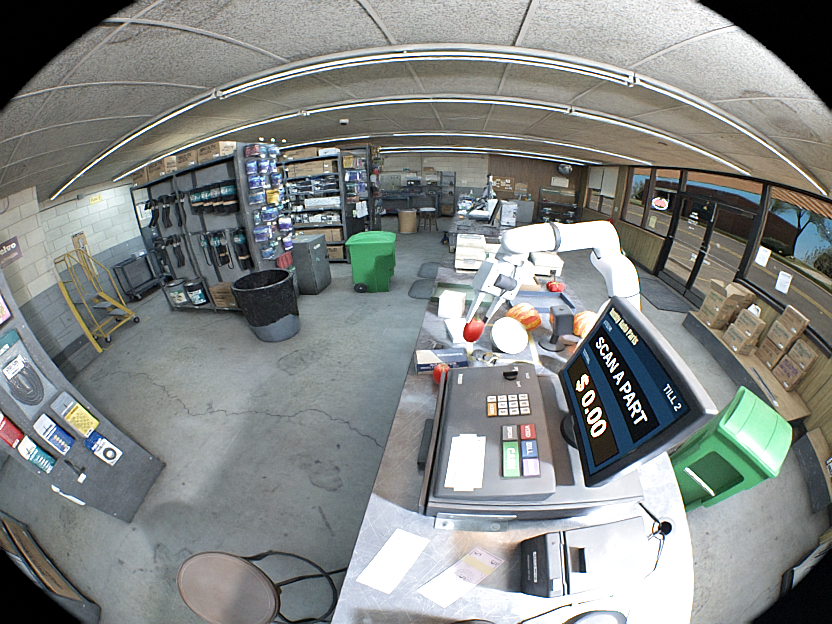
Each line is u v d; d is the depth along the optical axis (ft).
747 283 7.238
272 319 7.910
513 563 1.166
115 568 1.430
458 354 2.854
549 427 1.802
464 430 1.722
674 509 1.245
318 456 5.052
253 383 6.856
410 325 9.404
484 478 1.374
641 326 1.279
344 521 3.817
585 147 11.644
